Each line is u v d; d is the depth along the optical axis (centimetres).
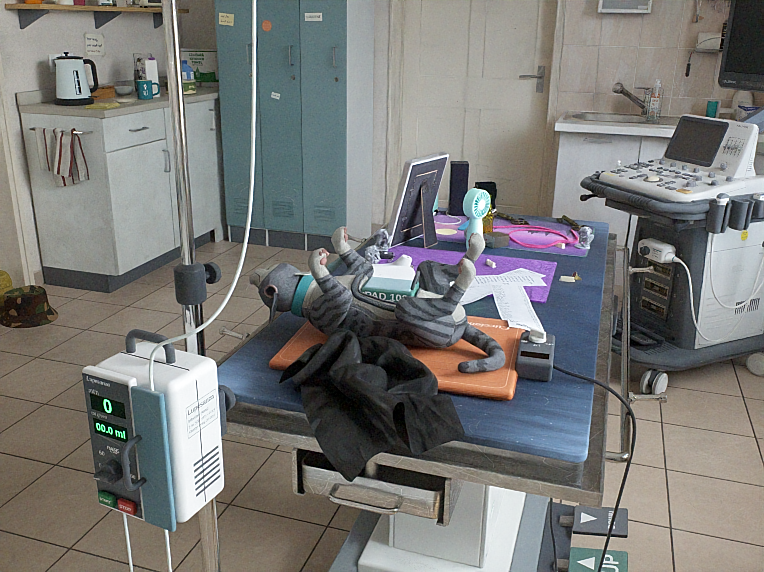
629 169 281.8
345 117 404.0
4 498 210.0
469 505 164.1
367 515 188.3
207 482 95.4
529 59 423.2
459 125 447.5
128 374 88.8
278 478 221.5
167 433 88.2
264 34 403.0
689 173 269.3
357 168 432.1
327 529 199.7
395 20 425.7
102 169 344.1
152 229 382.8
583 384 118.2
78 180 345.0
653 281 286.0
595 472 105.1
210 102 422.5
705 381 286.9
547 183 428.9
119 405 88.5
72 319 334.4
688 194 246.8
